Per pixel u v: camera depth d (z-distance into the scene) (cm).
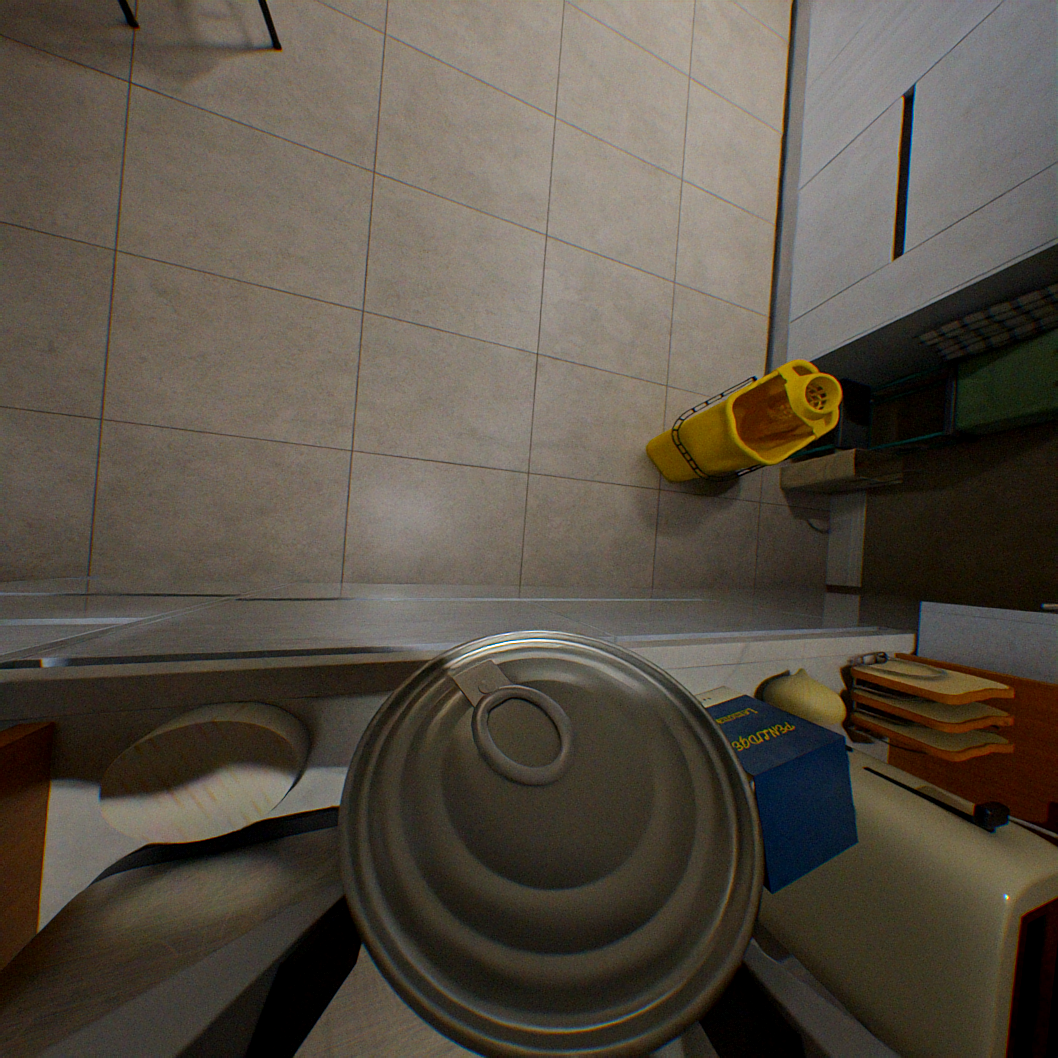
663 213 145.7
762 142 162.9
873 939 29.5
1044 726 39.1
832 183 140.9
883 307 122.2
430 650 32.5
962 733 41.0
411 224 113.9
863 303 127.9
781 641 43.7
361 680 28.1
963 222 105.2
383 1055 13.5
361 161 108.8
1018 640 43.9
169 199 94.0
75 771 22.7
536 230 127.8
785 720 32.6
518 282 126.0
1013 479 129.0
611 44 136.4
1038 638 42.5
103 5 89.1
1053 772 38.3
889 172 123.4
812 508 178.5
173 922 18.1
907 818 30.7
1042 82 93.2
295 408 104.3
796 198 160.0
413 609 57.6
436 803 6.2
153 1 92.2
